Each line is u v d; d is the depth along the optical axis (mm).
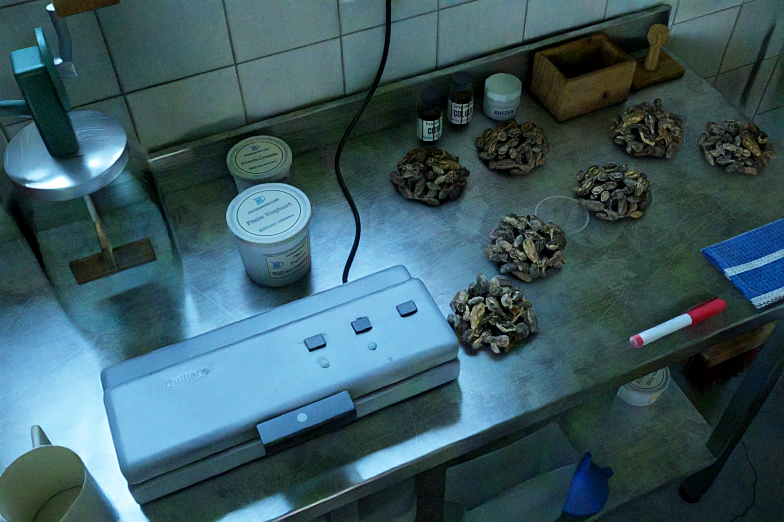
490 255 1052
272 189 1015
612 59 1249
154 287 1035
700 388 1814
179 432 805
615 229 1087
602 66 1280
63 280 1045
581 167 1169
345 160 1187
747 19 1458
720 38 1464
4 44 927
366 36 1132
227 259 1064
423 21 1155
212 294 1025
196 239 1088
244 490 850
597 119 1239
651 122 1179
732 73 1554
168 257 1068
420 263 1053
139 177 1105
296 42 1090
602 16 1298
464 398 919
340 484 853
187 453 799
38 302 1022
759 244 1059
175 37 1010
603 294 1014
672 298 1008
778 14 1485
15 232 1083
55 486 837
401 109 1221
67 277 1048
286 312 942
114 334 987
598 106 1246
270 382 842
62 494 847
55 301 1022
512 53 1238
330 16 1084
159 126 1093
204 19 1009
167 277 1045
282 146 1099
